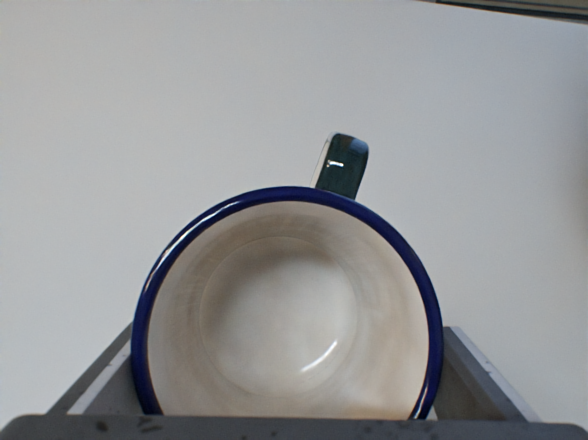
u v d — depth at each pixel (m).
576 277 0.329
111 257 0.313
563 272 0.330
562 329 0.312
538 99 0.401
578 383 0.297
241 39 0.409
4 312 0.292
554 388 0.294
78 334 0.289
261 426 0.070
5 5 0.407
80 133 0.354
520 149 0.376
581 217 0.351
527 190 0.359
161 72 0.386
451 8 0.445
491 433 0.070
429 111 0.387
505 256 0.333
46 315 0.293
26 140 0.349
